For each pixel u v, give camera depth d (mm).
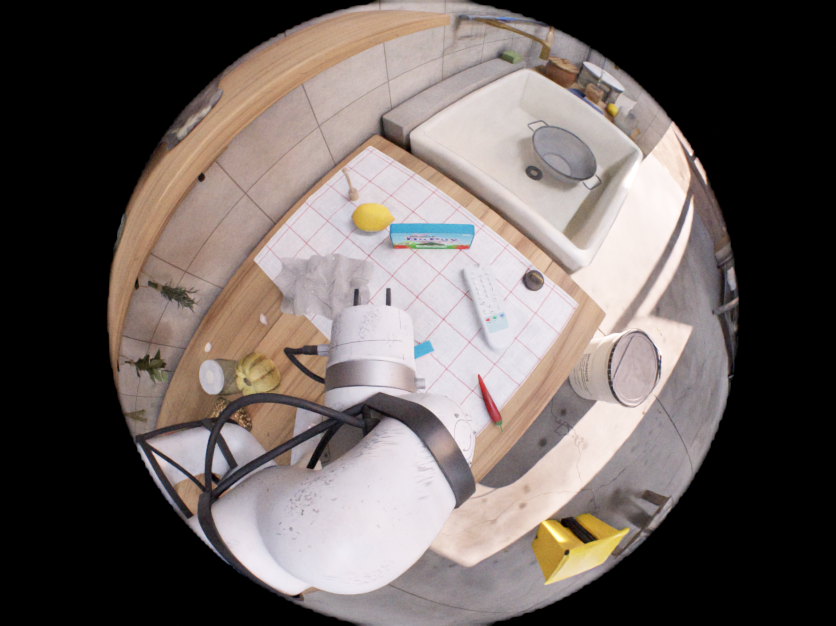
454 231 510
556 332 558
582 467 1297
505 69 654
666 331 1412
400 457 136
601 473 1284
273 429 530
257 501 108
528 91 784
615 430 1326
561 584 1095
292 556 80
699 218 1576
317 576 76
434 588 1162
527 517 1256
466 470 155
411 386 231
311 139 504
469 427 190
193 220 385
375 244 586
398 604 1119
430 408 177
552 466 1306
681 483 1176
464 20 373
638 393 977
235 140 345
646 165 1633
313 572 77
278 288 577
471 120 737
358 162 624
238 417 507
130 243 133
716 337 1392
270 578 71
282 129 419
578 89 775
